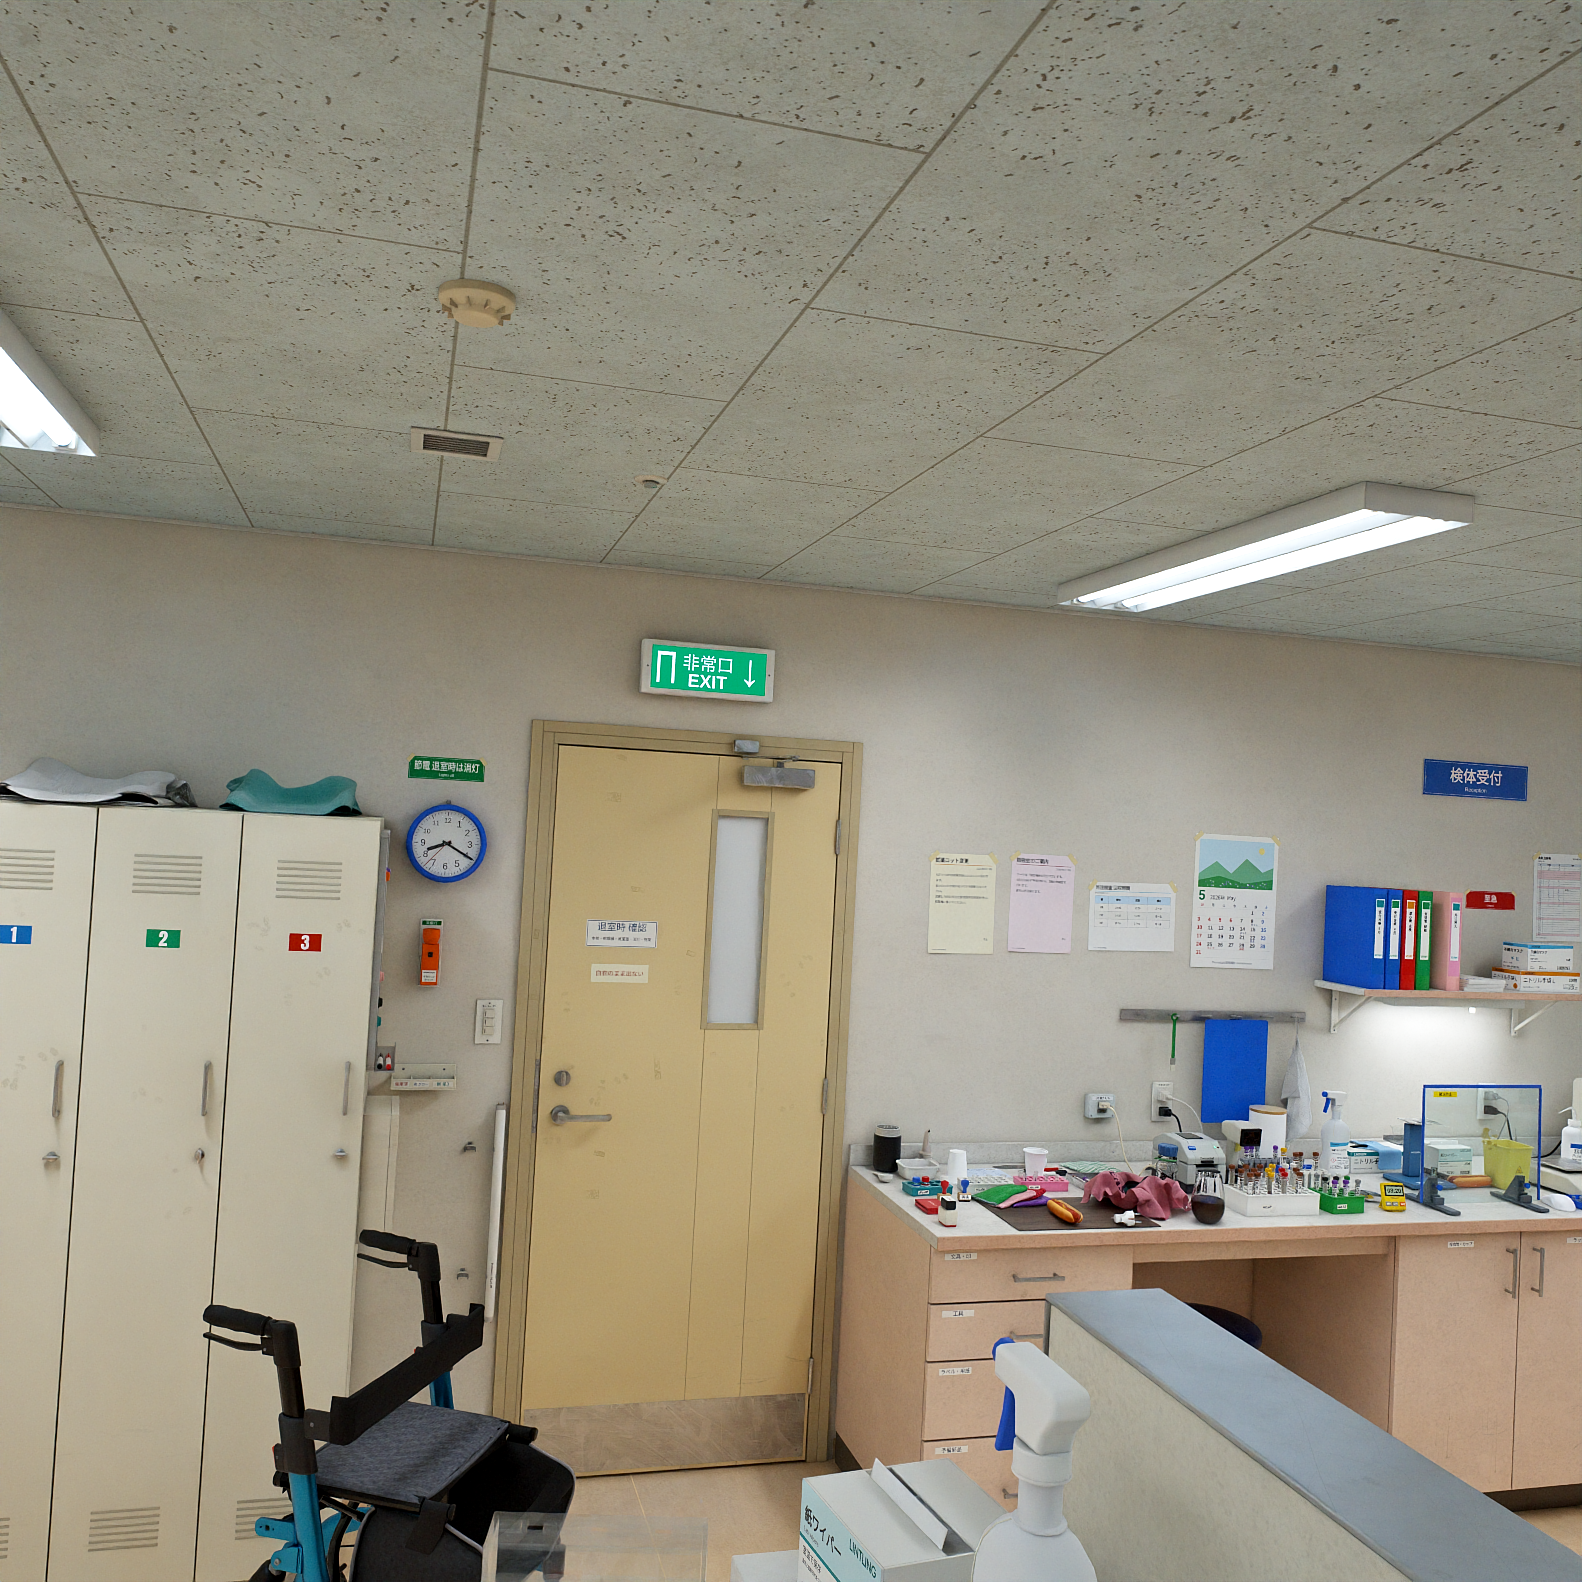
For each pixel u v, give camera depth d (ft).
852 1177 12.948
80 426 8.342
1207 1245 11.774
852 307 6.104
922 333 6.376
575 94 4.426
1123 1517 3.223
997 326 6.239
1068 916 13.764
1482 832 15.108
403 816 12.076
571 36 4.097
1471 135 4.386
